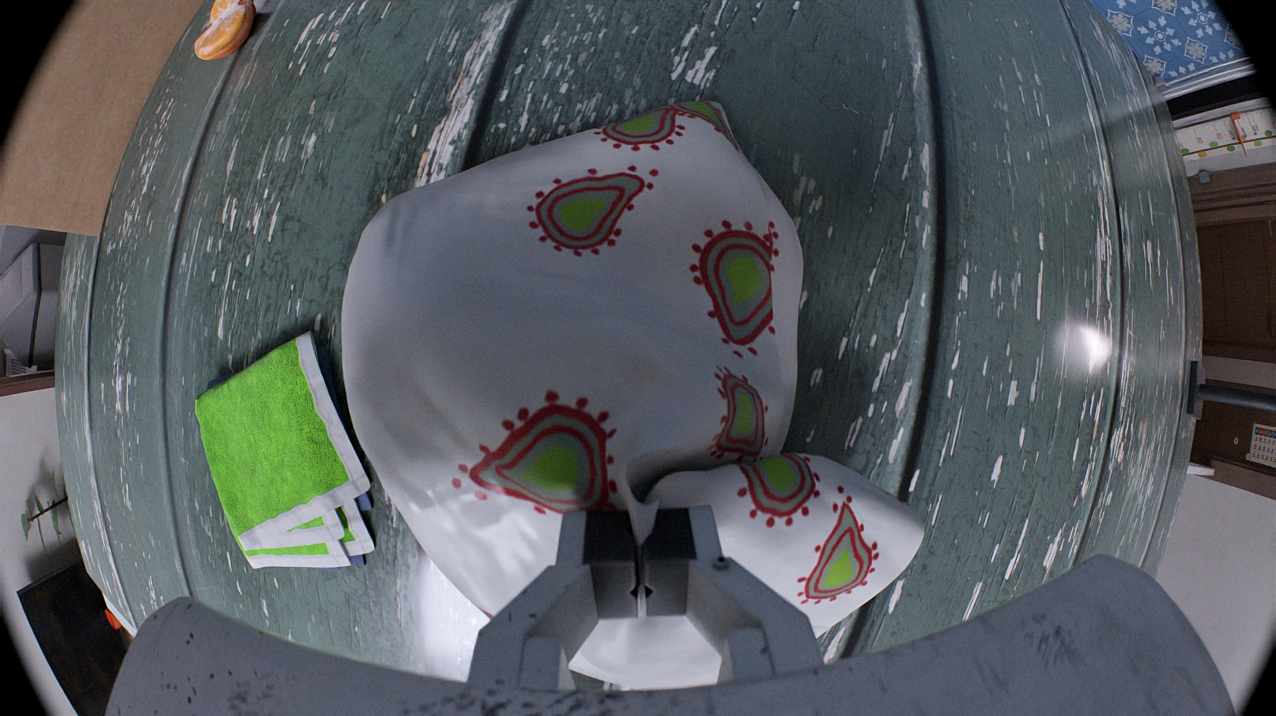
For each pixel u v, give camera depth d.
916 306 0.184
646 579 0.081
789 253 0.145
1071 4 0.170
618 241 0.137
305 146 0.162
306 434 0.158
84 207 0.113
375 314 0.098
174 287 0.161
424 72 0.163
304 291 0.169
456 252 0.112
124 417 0.163
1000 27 0.172
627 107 0.171
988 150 0.179
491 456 0.098
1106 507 0.207
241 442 0.155
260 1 0.144
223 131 0.155
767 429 0.124
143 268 0.157
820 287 0.181
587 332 0.096
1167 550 0.567
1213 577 0.315
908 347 0.185
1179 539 0.525
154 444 0.167
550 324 0.096
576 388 0.095
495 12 0.162
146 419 0.165
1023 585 0.204
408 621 0.184
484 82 0.166
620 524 0.088
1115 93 0.180
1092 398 0.197
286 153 0.161
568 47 0.166
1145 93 0.182
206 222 0.160
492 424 0.093
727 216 0.138
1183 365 0.208
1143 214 0.190
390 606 0.183
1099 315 0.192
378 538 0.180
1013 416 0.192
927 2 0.170
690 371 0.097
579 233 0.134
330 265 0.169
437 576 0.183
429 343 0.094
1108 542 0.211
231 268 0.164
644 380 0.098
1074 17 0.172
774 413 0.126
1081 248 0.188
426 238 0.111
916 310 0.184
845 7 0.169
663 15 0.167
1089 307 0.191
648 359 0.096
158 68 0.130
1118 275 0.192
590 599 0.080
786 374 0.142
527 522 0.106
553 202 0.132
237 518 0.153
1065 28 0.173
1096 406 0.197
